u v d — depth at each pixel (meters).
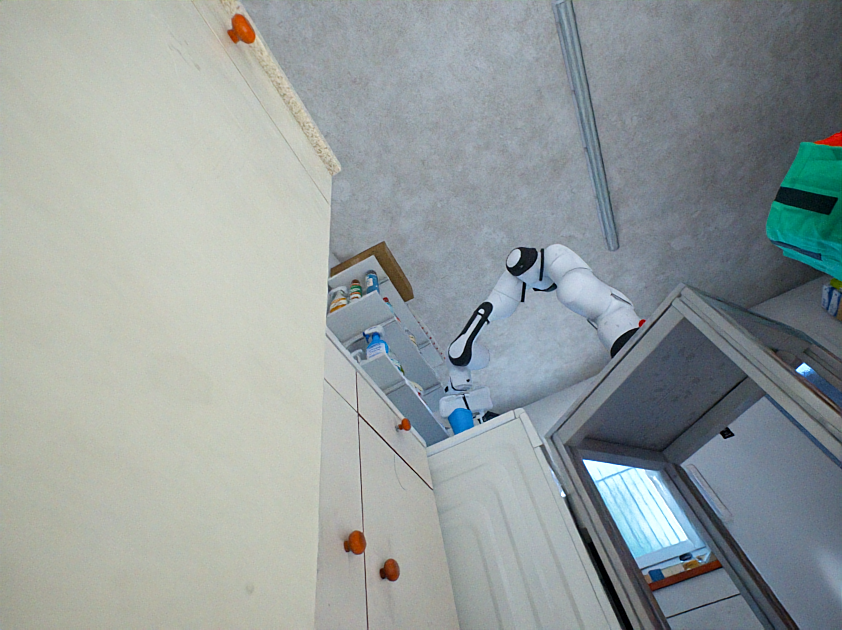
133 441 0.145
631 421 0.979
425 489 0.962
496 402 3.666
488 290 2.920
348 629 0.495
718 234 2.941
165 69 0.291
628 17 2.054
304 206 0.446
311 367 0.293
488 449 1.051
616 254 2.906
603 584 0.819
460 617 0.827
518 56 2.080
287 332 0.284
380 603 0.582
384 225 2.508
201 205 0.255
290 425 0.237
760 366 0.617
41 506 0.112
